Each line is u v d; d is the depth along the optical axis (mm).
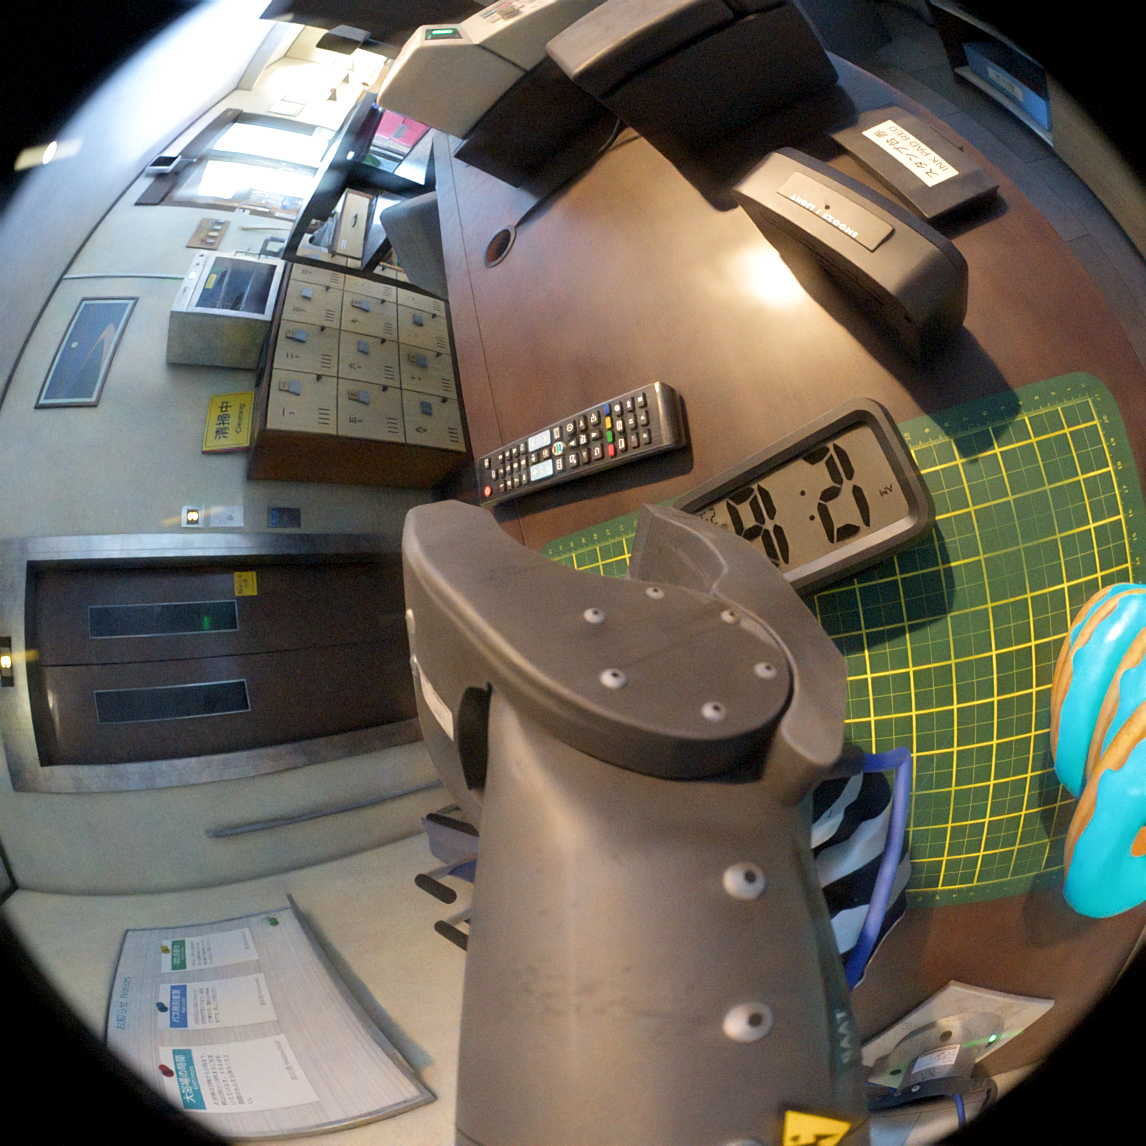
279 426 1298
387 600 1950
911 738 188
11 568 560
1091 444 109
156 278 1162
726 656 76
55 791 507
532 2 172
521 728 70
